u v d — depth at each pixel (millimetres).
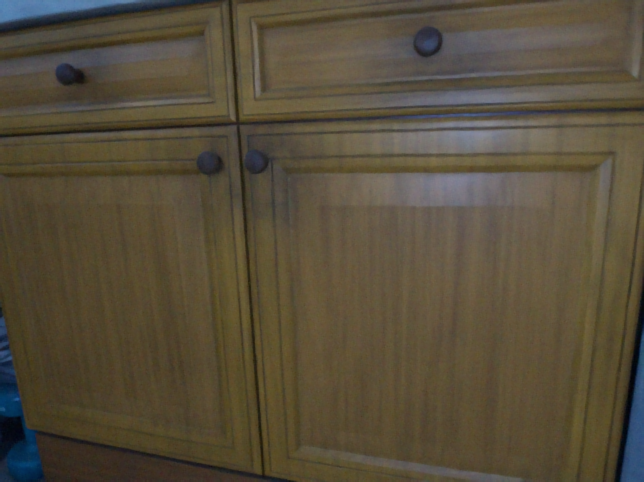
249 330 684
